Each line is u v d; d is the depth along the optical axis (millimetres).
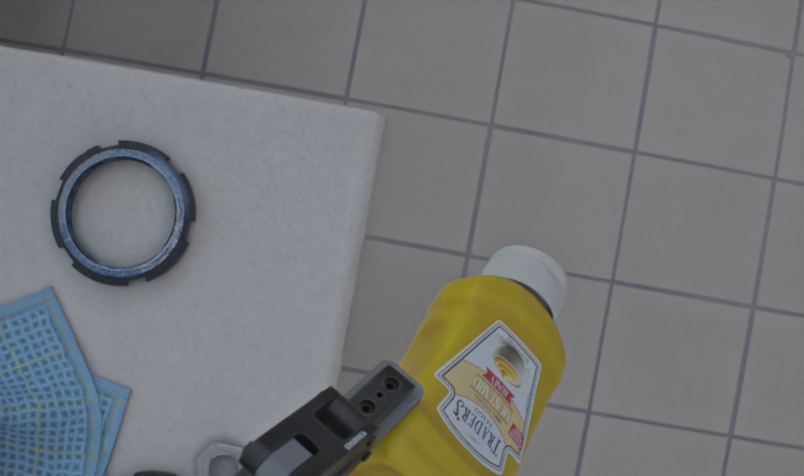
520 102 1760
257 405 847
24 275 850
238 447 837
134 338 848
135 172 853
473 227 1754
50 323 845
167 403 847
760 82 1761
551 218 1754
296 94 1760
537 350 557
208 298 850
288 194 852
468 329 537
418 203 1754
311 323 849
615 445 1741
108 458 841
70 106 855
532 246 1752
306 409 438
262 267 851
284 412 847
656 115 1759
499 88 1761
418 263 1751
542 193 1755
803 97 1761
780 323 1748
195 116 855
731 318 1748
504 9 1765
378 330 1747
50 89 855
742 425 1742
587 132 1758
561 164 1757
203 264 851
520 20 1765
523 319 555
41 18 1764
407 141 1757
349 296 854
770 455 1741
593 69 1762
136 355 848
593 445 1741
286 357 848
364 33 1764
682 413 1743
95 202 852
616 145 1757
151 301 849
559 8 1766
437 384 515
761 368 1745
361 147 854
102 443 842
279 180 853
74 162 842
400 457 488
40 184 853
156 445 846
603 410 1743
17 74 856
